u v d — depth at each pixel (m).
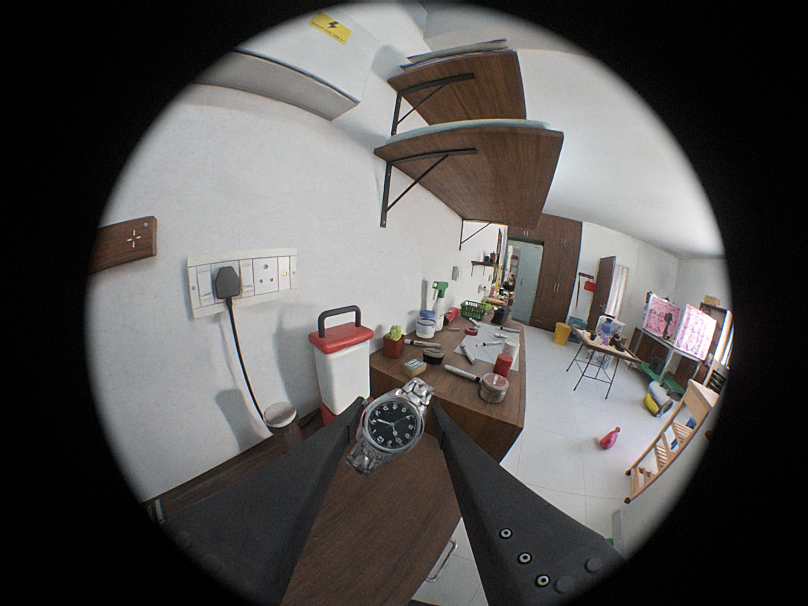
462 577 0.326
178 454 0.122
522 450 1.082
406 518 0.212
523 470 0.915
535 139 0.201
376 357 0.579
